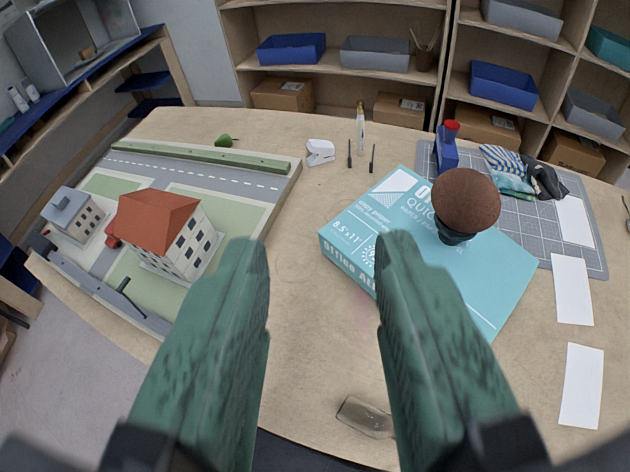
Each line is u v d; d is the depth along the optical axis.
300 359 0.417
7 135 1.139
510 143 1.379
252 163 0.610
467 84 1.371
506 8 0.876
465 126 1.445
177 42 1.946
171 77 2.274
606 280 0.398
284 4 1.497
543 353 0.360
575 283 0.410
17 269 1.461
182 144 0.719
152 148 0.704
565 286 0.412
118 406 1.069
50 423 0.989
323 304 0.465
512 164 0.540
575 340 0.357
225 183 0.608
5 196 1.476
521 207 0.522
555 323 0.382
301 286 0.488
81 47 1.591
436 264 0.413
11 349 1.241
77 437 0.961
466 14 1.046
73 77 1.383
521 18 0.878
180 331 0.059
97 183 0.684
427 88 1.647
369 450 0.329
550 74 1.129
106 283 0.494
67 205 0.536
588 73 1.067
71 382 1.133
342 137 0.700
